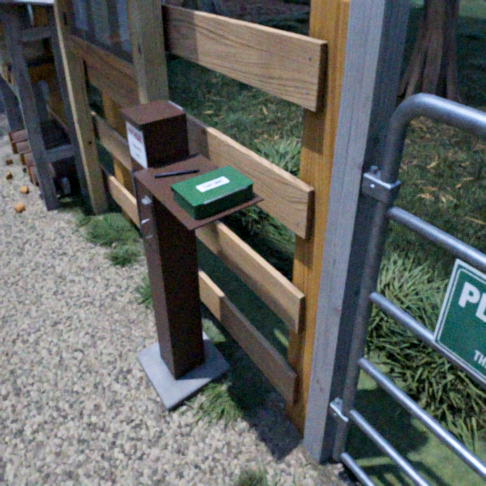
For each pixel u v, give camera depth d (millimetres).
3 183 3253
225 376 1807
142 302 2182
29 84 2526
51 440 1582
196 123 1517
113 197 2787
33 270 2396
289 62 1026
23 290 2261
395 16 801
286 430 1615
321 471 1492
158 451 1549
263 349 1602
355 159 942
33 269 2406
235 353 1909
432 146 3644
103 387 1778
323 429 1405
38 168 2763
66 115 2742
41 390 1759
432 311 1945
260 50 1103
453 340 865
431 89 4222
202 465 1508
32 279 2337
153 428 1628
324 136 1034
